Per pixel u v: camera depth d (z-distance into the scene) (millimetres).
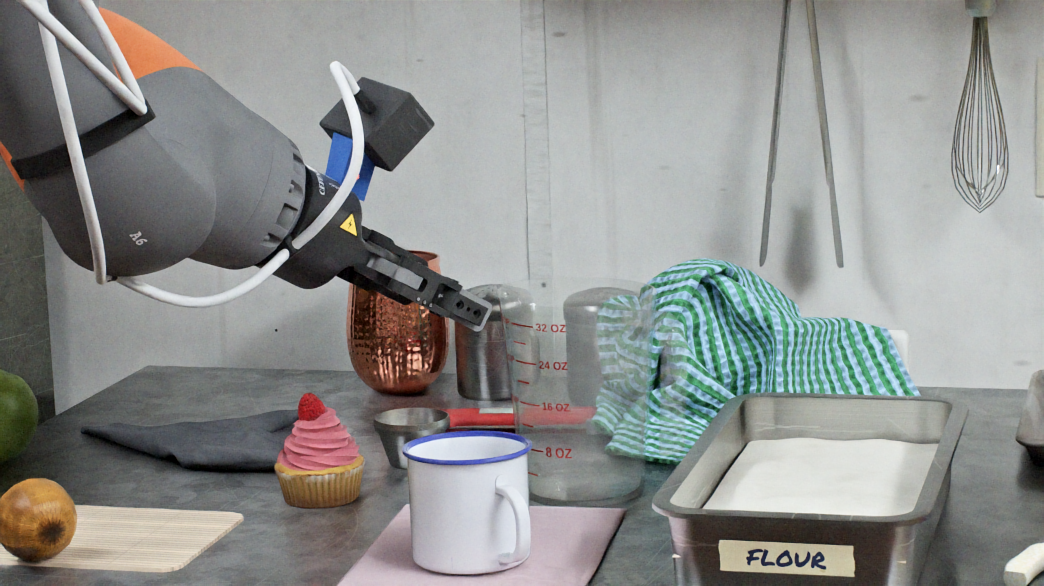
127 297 2299
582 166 2158
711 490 1664
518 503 1573
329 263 1615
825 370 1984
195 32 2231
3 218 2187
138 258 1500
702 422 1943
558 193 2169
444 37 2170
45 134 1425
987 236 2076
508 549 1601
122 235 1478
